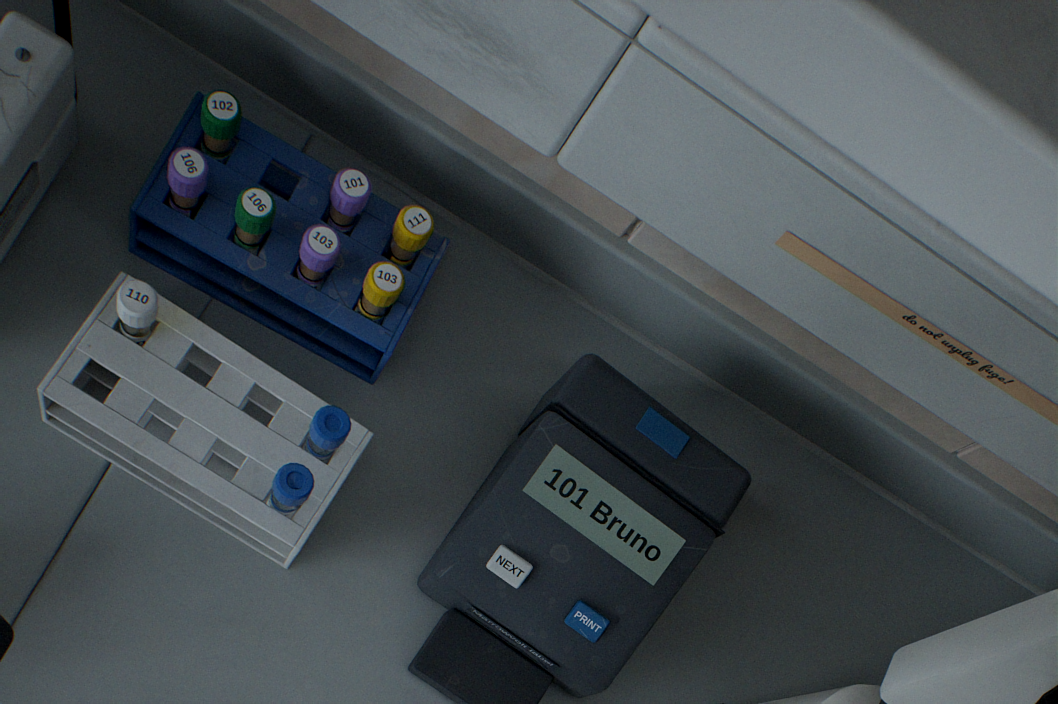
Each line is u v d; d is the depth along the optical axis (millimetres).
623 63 507
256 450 626
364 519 690
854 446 760
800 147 506
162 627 653
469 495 710
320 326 668
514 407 722
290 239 640
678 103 513
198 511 659
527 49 522
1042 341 550
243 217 602
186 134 628
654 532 667
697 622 747
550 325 733
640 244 683
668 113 521
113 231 661
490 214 702
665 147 540
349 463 640
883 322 585
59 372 601
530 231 700
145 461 635
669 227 589
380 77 648
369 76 649
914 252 533
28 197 619
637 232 675
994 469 736
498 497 653
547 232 694
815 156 507
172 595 656
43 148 608
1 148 561
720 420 762
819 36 155
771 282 594
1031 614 476
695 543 672
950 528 800
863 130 166
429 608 697
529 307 730
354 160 704
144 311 582
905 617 791
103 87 666
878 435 737
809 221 544
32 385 643
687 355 747
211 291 671
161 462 611
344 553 685
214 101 599
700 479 672
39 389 597
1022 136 156
